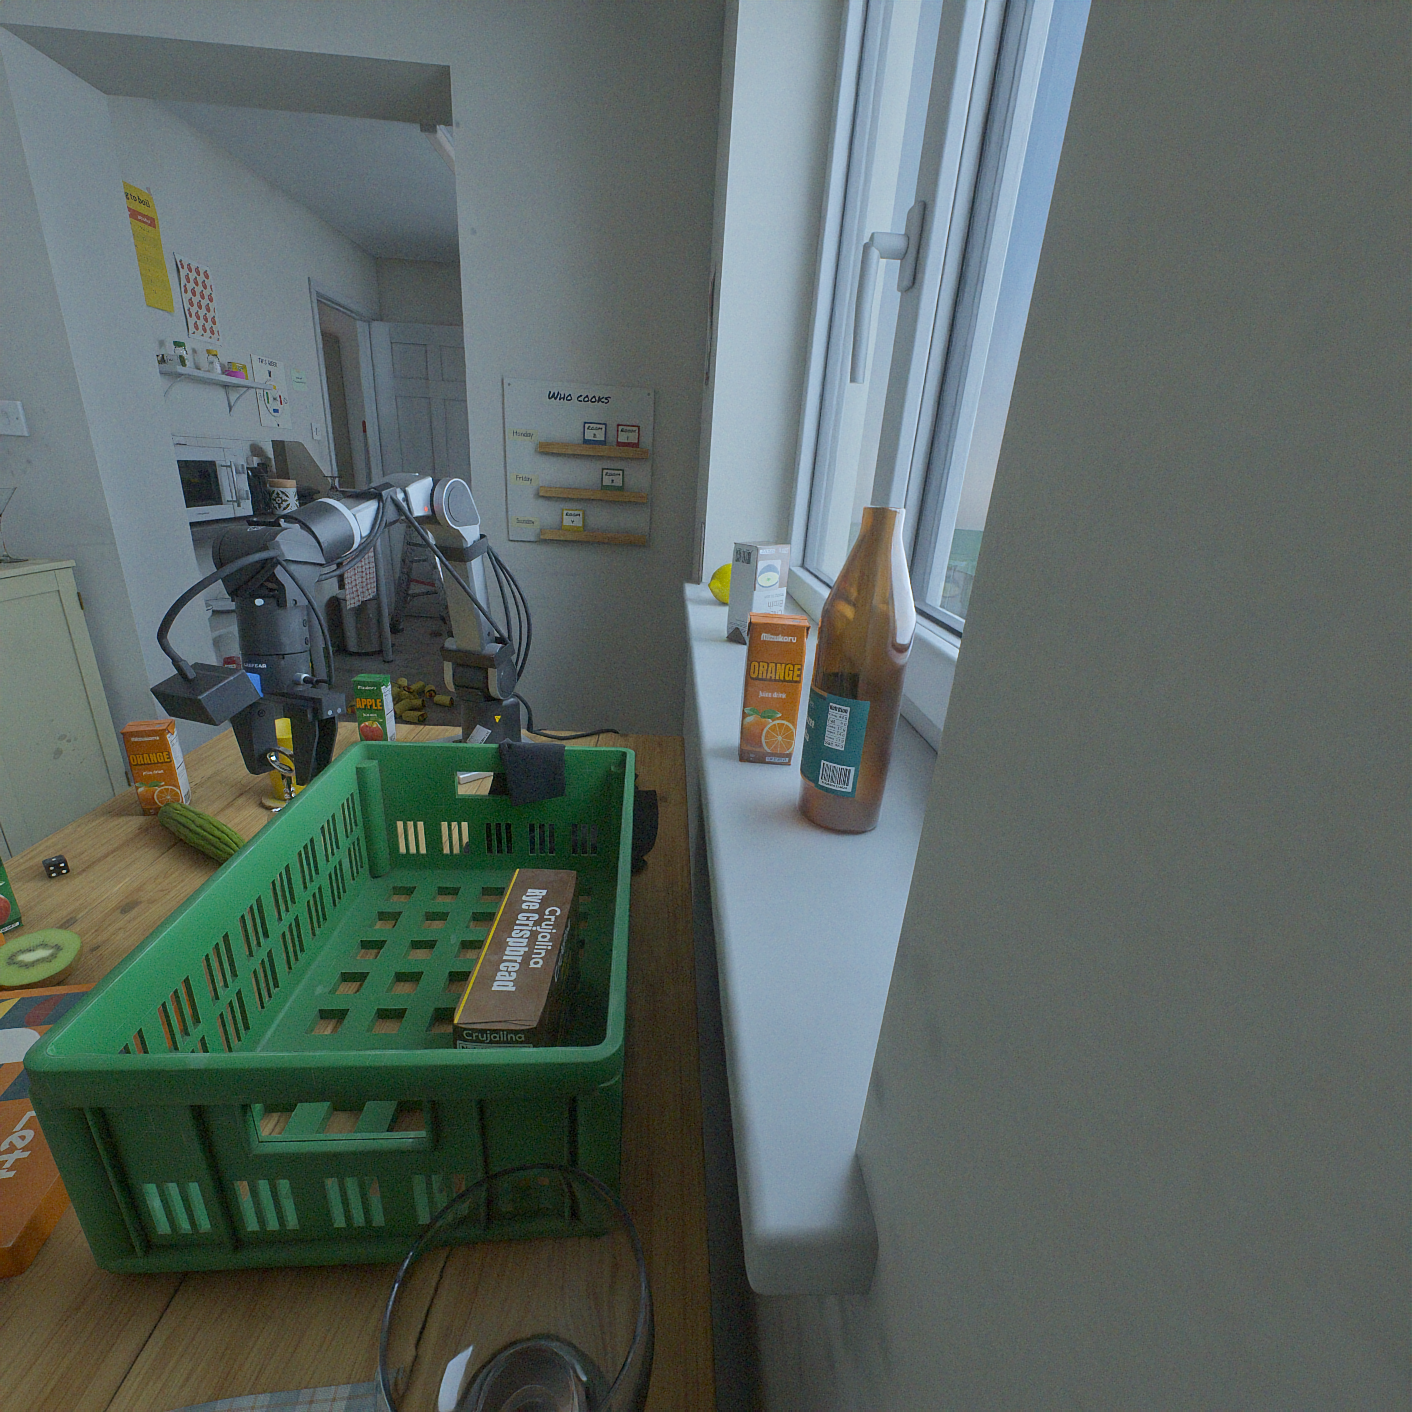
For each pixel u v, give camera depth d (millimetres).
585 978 596
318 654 3025
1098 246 117
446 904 681
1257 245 85
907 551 680
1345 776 71
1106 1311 103
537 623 1927
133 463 1843
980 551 157
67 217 1606
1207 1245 86
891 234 602
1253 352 85
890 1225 194
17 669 1650
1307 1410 72
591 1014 558
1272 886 79
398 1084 330
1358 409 71
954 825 164
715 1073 687
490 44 1464
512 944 465
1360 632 70
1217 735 88
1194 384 94
